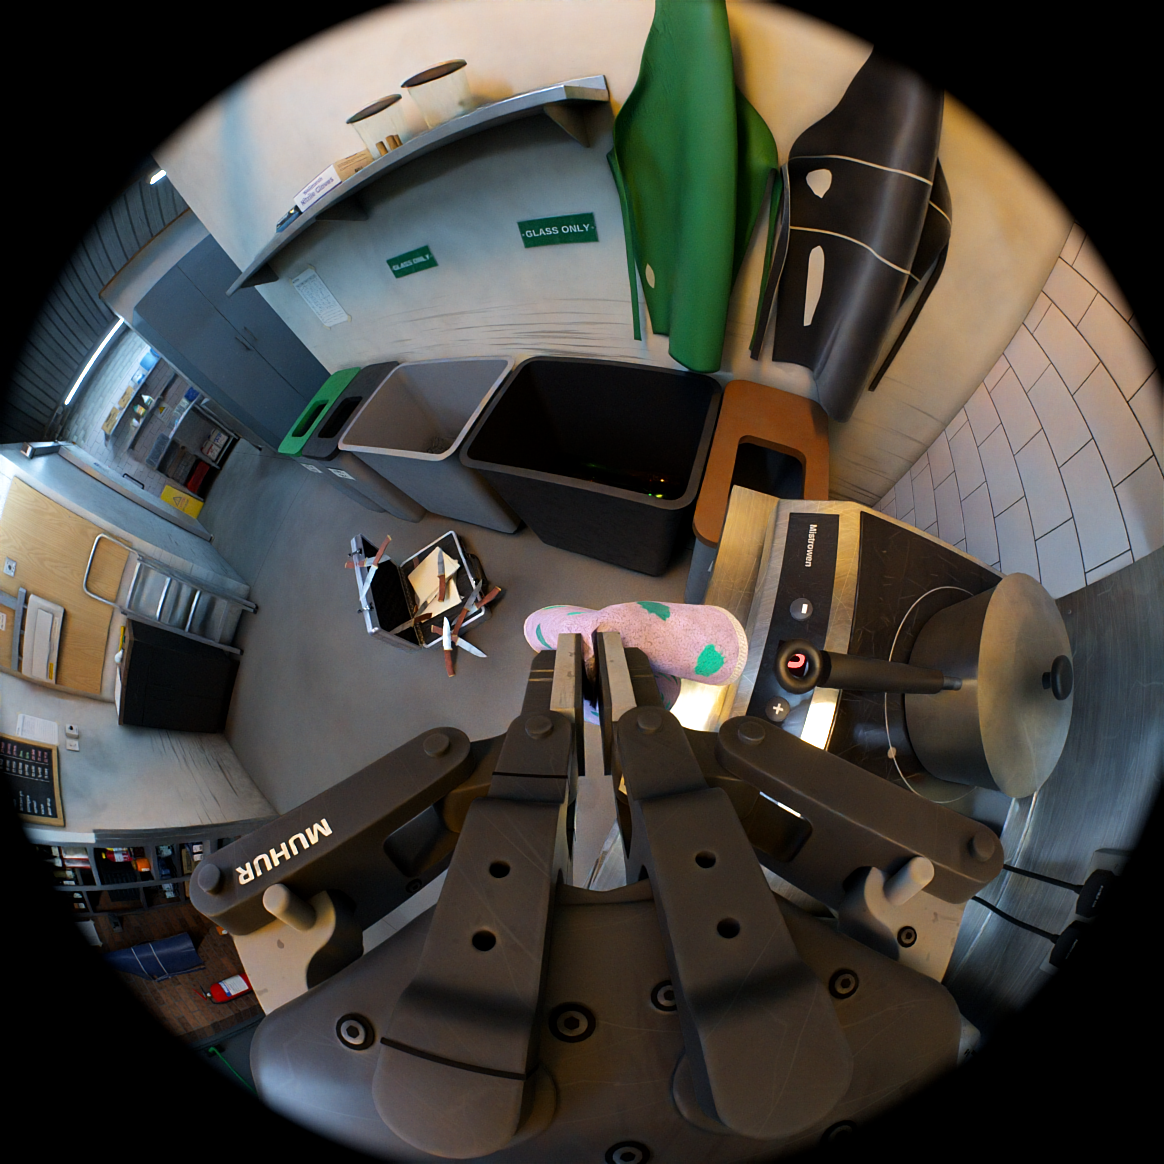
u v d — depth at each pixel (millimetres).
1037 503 248
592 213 477
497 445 939
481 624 1399
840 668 148
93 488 716
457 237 585
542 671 88
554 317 811
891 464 767
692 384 806
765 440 706
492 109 177
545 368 934
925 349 416
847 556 272
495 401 876
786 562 311
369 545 1249
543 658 93
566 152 337
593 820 1082
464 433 855
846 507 288
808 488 647
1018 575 136
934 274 258
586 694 96
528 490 883
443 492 1149
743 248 440
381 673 1414
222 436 2661
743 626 362
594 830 1068
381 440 1159
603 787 1118
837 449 845
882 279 281
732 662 122
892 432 672
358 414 1027
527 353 982
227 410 1656
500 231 560
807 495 643
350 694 1410
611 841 906
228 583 1644
